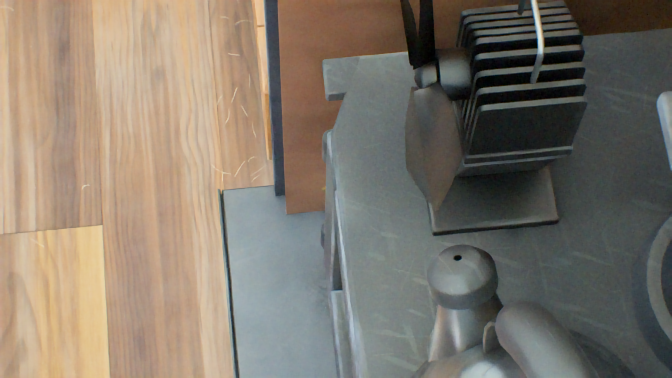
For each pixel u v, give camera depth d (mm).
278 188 1322
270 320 1290
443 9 993
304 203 1282
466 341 720
